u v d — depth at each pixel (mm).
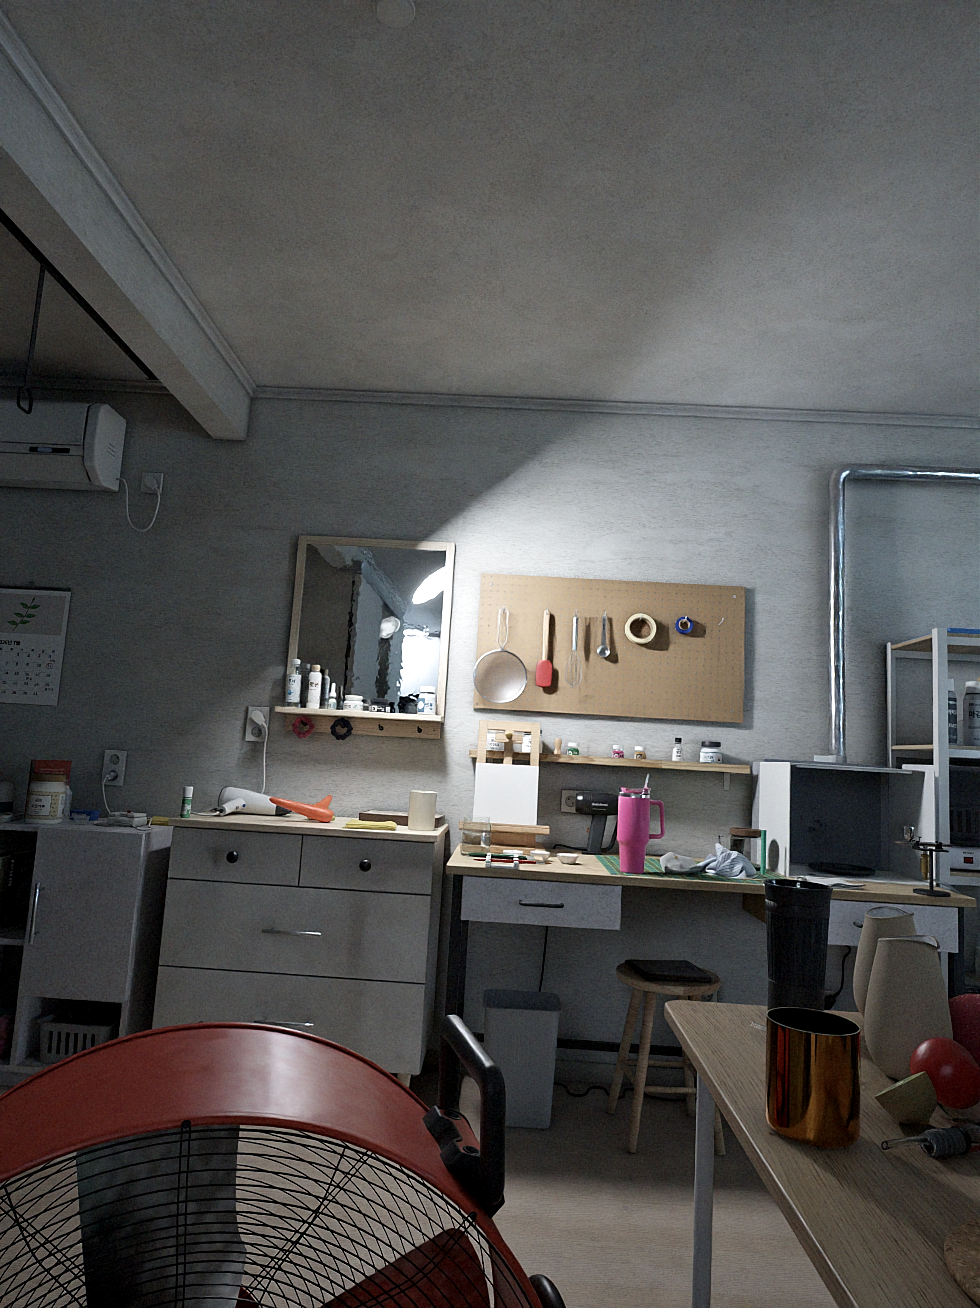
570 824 2845
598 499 2990
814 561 2937
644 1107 2553
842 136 1703
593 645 2904
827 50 1503
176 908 2439
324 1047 862
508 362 2762
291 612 2970
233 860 2421
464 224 2057
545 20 1476
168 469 3053
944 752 2487
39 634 2981
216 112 1738
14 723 2949
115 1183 703
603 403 3011
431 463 3026
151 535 3023
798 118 1663
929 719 2855
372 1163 2108
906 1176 672
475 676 2862
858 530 2947
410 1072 2361
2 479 2951
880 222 1959
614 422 3025
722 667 2881
